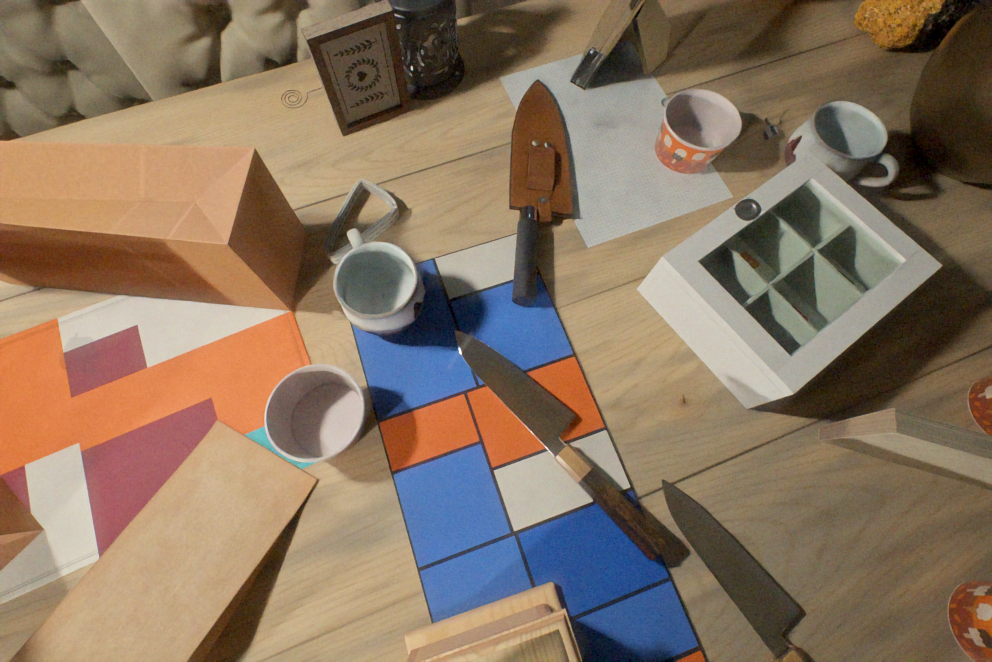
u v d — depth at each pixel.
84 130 0.669
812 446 0.532
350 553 0.491
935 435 0.433
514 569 0.485
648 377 0.557
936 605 0.481
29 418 0.533
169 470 0.516
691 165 0.632
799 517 0.507
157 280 0.528
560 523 0.500
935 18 0.679
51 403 0.539
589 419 0.537
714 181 0.650
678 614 0.473
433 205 0.633
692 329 0.544
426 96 0.688
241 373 0.553
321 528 0.499
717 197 0.642
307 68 0.712
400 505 0.505
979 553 0.497
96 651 0.419
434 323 0.574
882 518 0.508
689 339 0.561
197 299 0.572
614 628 0.469
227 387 0.547
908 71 0.721
